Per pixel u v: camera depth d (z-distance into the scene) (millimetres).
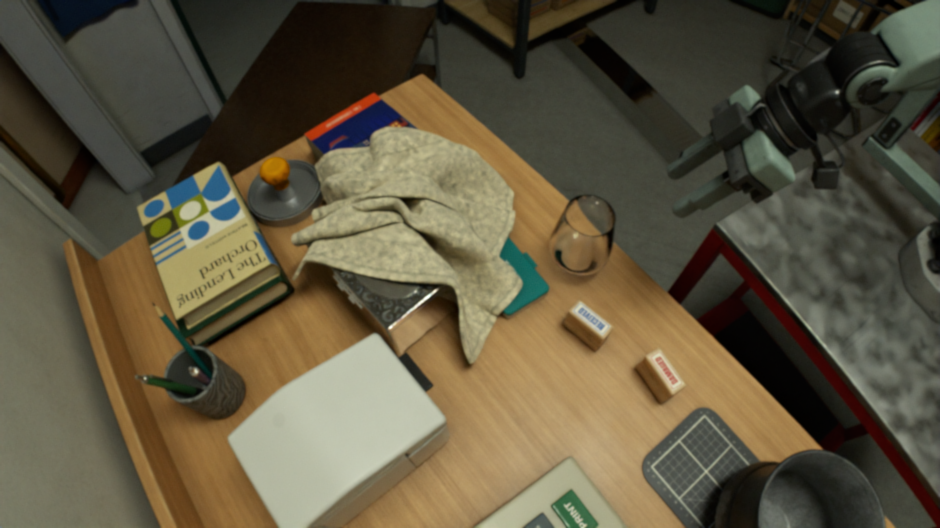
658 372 577
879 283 641
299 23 1797
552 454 577
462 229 621
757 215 704
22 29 1267
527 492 524
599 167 1966
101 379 592
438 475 568
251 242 630
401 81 1593
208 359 589
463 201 711
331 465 446
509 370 631
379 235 615
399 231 613
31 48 1325
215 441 589
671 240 1788
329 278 703
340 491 435
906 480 535
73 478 412
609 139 2044
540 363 635
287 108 1547
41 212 689
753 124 435
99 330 594
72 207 1948
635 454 574
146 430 555
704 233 1801
